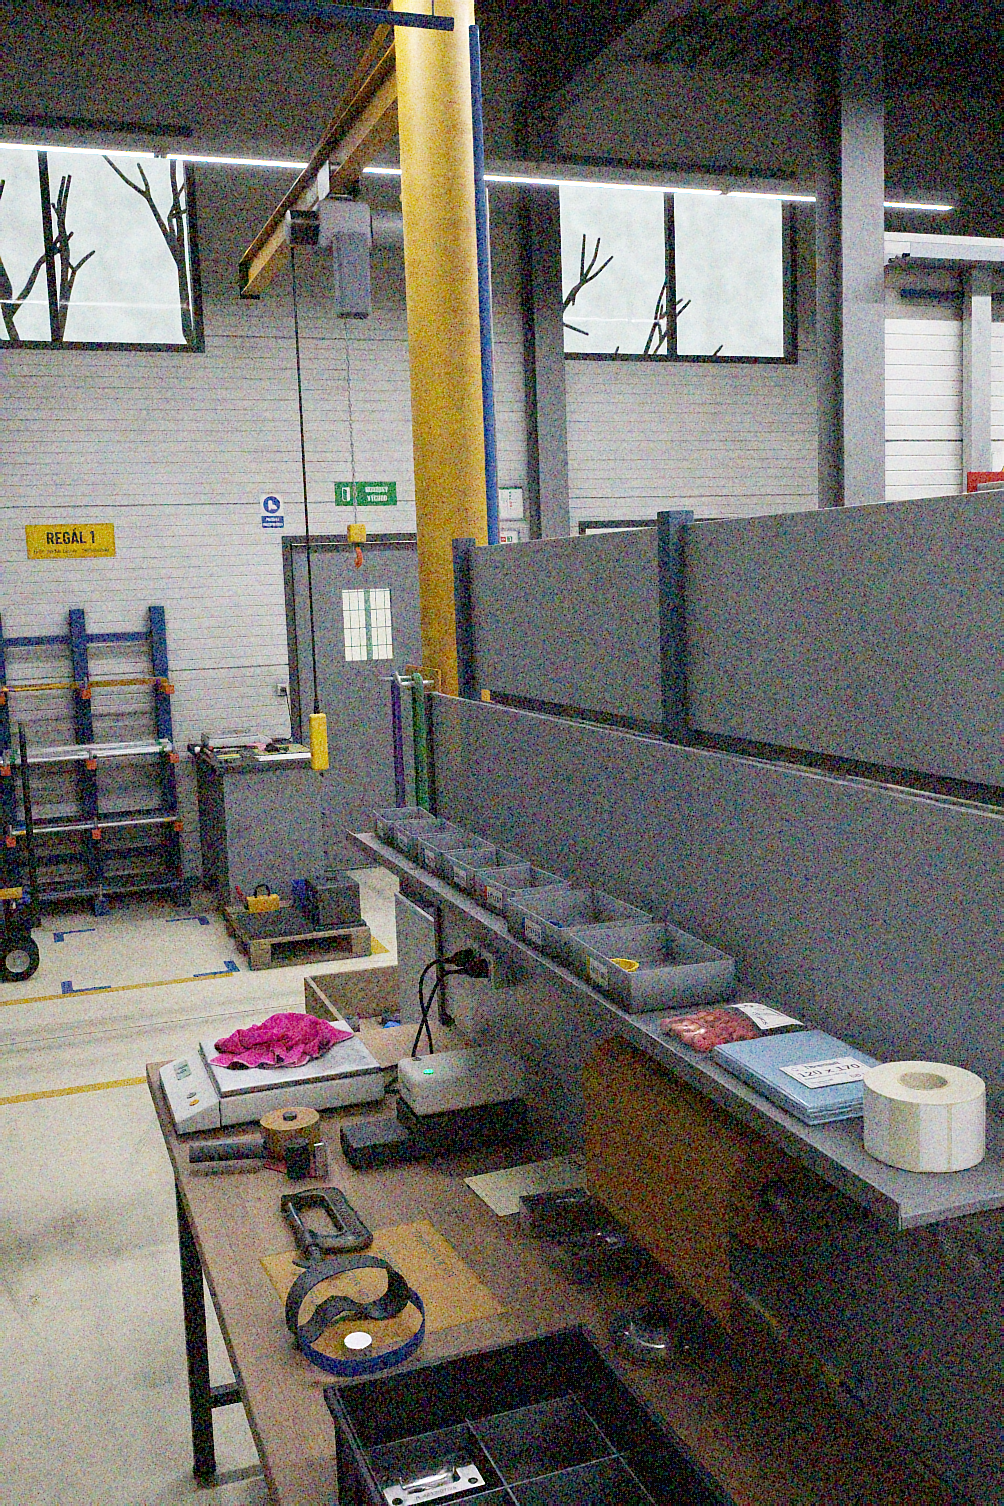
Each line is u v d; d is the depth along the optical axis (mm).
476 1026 3017
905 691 1517
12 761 7743
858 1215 1488
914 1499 1415
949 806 1331
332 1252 1984
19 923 6654
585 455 9205
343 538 8699
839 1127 1267
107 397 8143
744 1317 1771
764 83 9383
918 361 5829
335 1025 2771
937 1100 1163
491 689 2823
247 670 8581
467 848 2548
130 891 8014
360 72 4691
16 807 8195
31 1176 4398
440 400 3965
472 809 2734
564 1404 1521
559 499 8950
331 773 8884
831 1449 1500
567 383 9115
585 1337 1521
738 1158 1503
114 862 8420
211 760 7616
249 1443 2982
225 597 8492
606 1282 1872
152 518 8298
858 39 5529
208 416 8350
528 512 9108
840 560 1616
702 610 1945
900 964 1425
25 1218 4102
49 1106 4995
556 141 8707
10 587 8063
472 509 4014
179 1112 2450
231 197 8274
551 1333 1531
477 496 4020
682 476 9462
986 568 1378
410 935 3637
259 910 7139
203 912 7919
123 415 8183
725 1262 1511
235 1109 2445
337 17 2714
